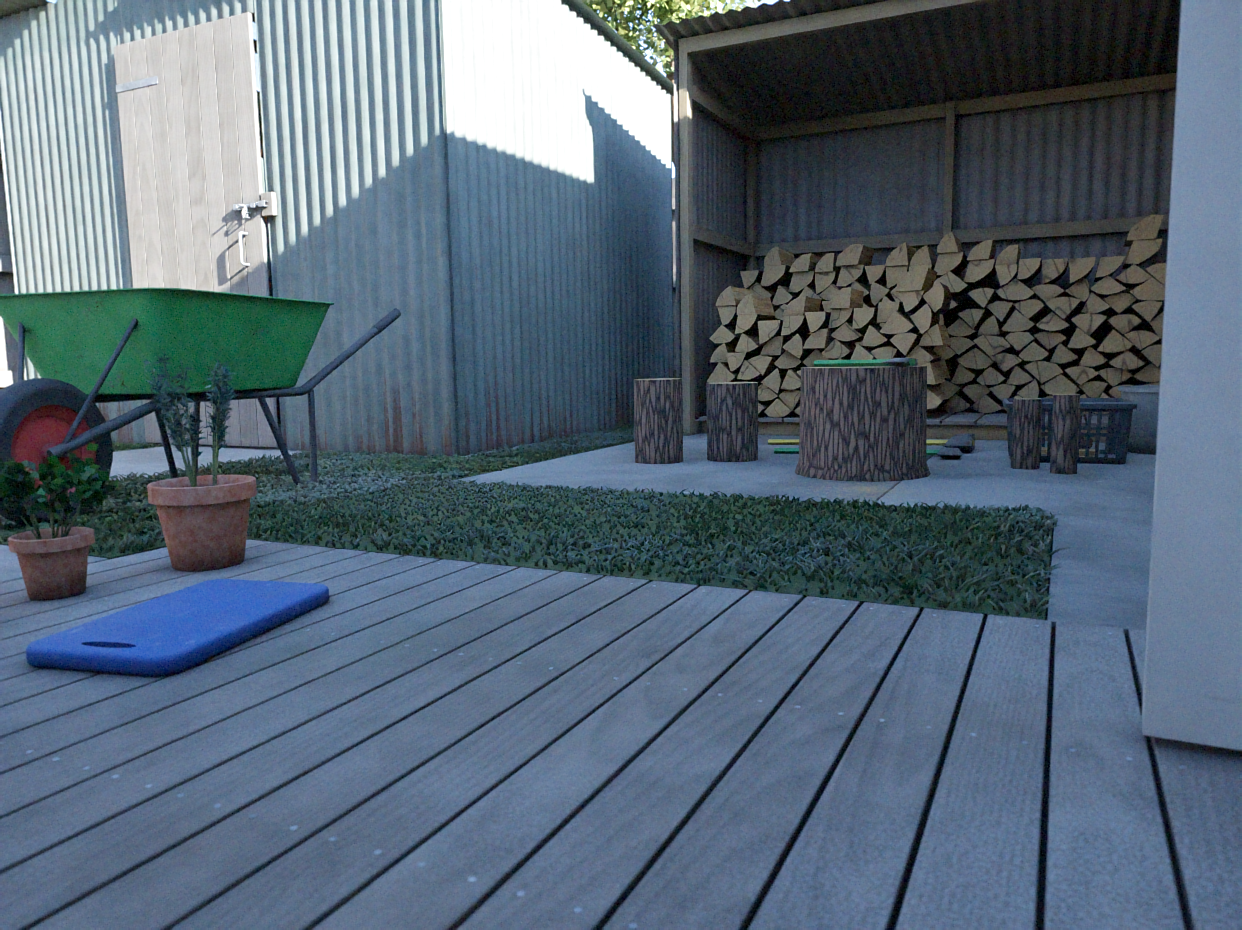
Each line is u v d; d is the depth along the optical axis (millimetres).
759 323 4537
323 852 752
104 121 4532
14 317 2415
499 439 4093
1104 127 4636
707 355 4953
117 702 1096
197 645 1225
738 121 5117
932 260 4736
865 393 2848
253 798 848
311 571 1767
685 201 4497
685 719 1014
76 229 4714
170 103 4260
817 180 5312
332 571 1764
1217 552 875
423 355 3828
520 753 934
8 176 4923
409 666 1206
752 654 1230
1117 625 1329
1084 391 4421
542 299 4365
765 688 1104
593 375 4878
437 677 1162
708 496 2618
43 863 742
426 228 3731
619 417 5181
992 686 1096
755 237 5472
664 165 5608
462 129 3743
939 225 5049
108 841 775
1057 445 2952
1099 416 3169
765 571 1696
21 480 1571
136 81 4339
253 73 4022
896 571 1602
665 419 3409
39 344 2433
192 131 4218
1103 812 795
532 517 2322
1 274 5145
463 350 3811
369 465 3383
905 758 907
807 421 3002
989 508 2253
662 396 3394
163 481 1849
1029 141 4801
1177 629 898
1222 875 696
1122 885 686
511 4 4052
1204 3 830
